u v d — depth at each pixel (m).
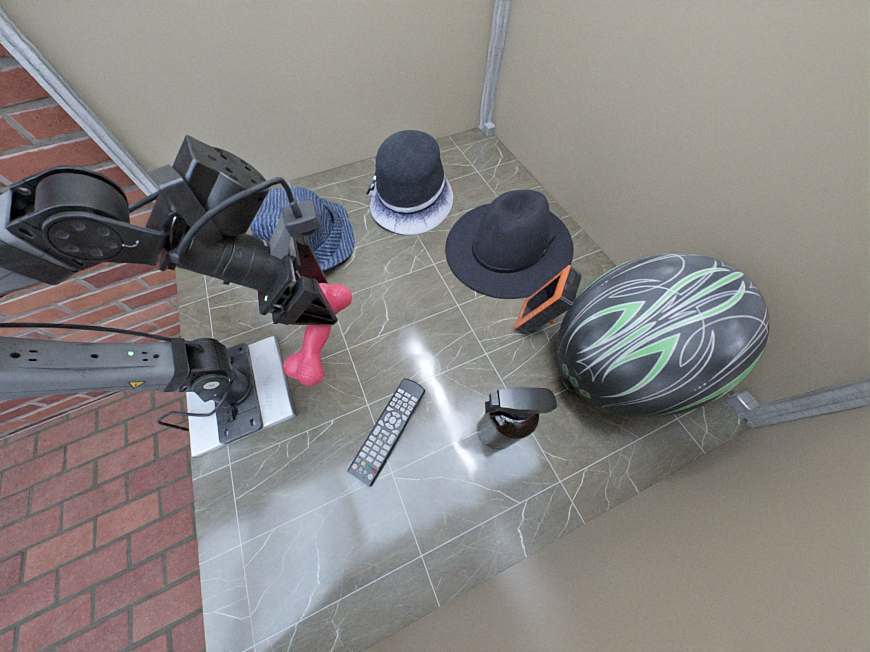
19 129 0.686
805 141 0.404
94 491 1.277
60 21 0.533
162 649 1.051
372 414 0.597
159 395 1.463
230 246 0.338
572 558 0.404
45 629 1.081
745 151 0.461
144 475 1.303
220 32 0.619
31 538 1.206
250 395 0.590
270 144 0.818
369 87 0.804
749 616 0.197
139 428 1.393
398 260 0.771
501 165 0.935
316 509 0.525
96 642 1.062
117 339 1.245
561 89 0.713
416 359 0.648
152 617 1.091
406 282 0.740
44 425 1.406
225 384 0.508
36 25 0.527
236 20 0.615
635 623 0.239
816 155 0.400
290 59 0.696
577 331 0.492
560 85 0.712
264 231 0.631
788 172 0.428
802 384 0.501
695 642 0.198
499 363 0.641
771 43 0.400
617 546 0.376
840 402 0.445
